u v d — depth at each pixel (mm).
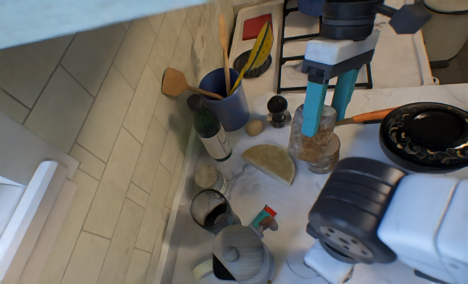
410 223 185
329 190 244
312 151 464
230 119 692
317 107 398
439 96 585
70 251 359
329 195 240
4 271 257
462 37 1347
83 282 382
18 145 296
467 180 181
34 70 307
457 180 184
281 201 598
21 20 156
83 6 136
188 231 646
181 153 675
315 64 370
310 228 365
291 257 535
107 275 428
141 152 511
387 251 206
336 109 461
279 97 631
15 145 293
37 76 311
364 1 324
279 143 671
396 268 468
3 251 264
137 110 497
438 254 170
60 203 329
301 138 463
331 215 225
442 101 577
